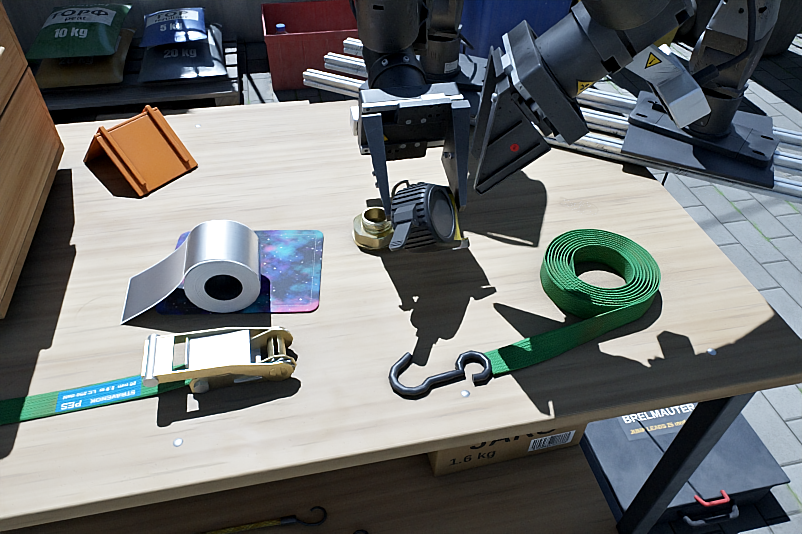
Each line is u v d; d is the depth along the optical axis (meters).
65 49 2.147
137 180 0.723
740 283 0.638
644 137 0.803
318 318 0.589
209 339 0.525
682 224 0.710
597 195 0.749
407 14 0.564
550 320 0.594
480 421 0.508
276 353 0.557
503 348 0.558
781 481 1.193
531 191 0.752
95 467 0.470
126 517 0.900
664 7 0.392
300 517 0.905
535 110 0.458
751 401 1.433
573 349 0.568
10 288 0.570
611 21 0.397
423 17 0.620
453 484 0.949
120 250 0.656
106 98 2.251
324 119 0.872
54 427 0.495
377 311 0.598
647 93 0.896
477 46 2.528
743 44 0.675
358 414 0.511
